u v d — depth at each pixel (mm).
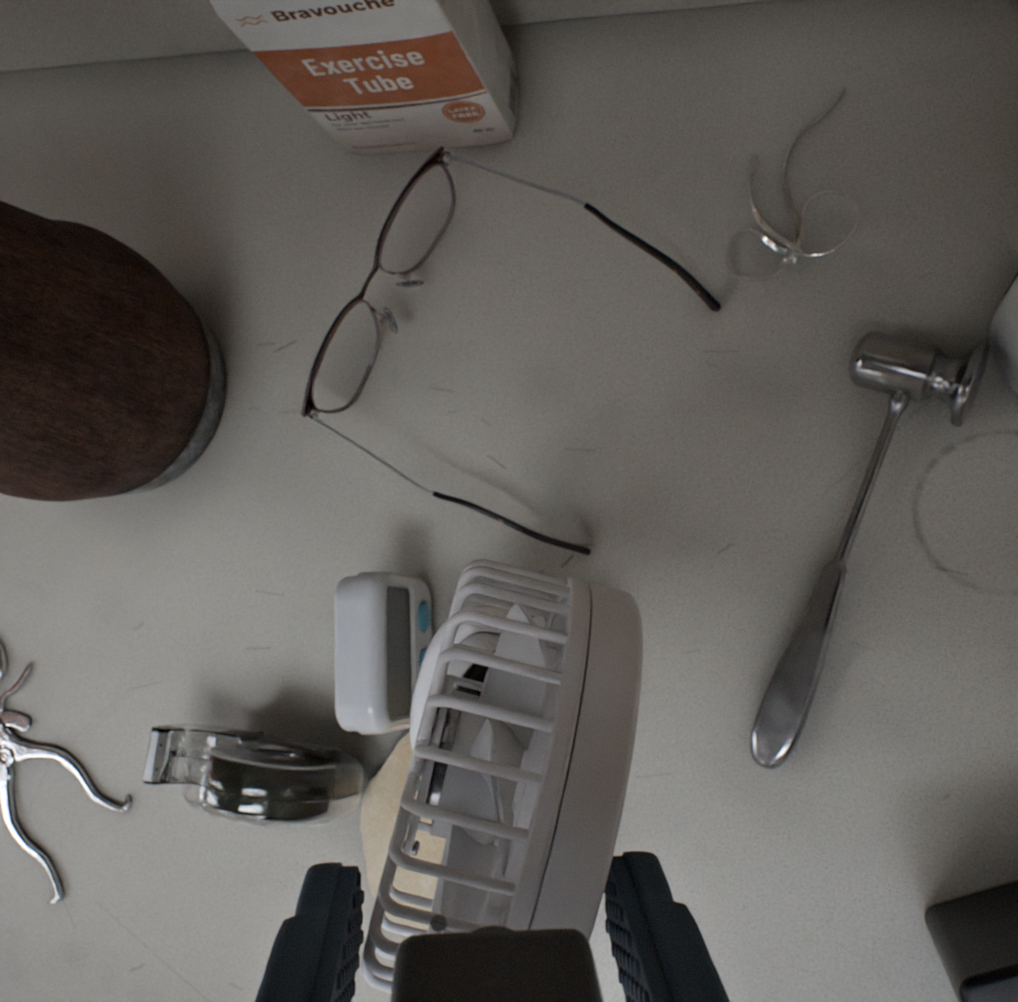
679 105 465
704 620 434
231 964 479
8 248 377
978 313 417
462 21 405
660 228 461
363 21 392
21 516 545
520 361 473
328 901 187
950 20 434
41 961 509
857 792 408
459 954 126
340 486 492
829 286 436
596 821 177
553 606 204
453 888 201
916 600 411
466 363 480
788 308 440
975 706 400
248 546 503
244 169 530
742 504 435
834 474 426
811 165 444
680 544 441
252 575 500
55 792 518
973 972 313
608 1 467
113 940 499
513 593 204
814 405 431
